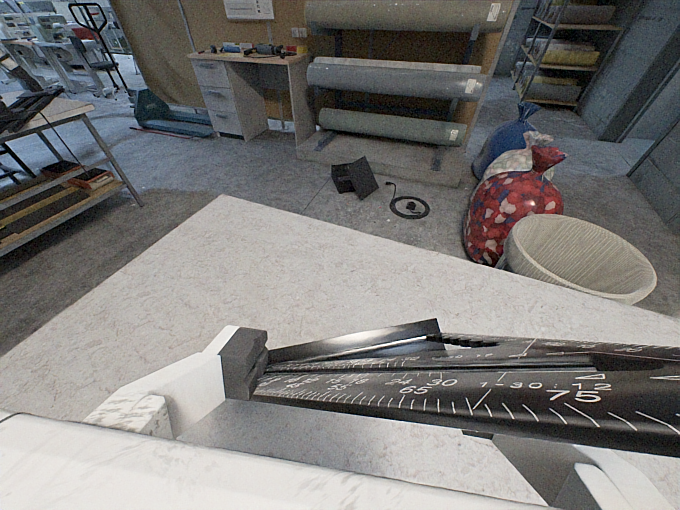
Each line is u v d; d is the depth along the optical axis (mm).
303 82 2686
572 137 3148
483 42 2187
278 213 592
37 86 1733
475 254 1628
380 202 2213
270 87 3099
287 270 469
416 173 2401
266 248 510
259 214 590
